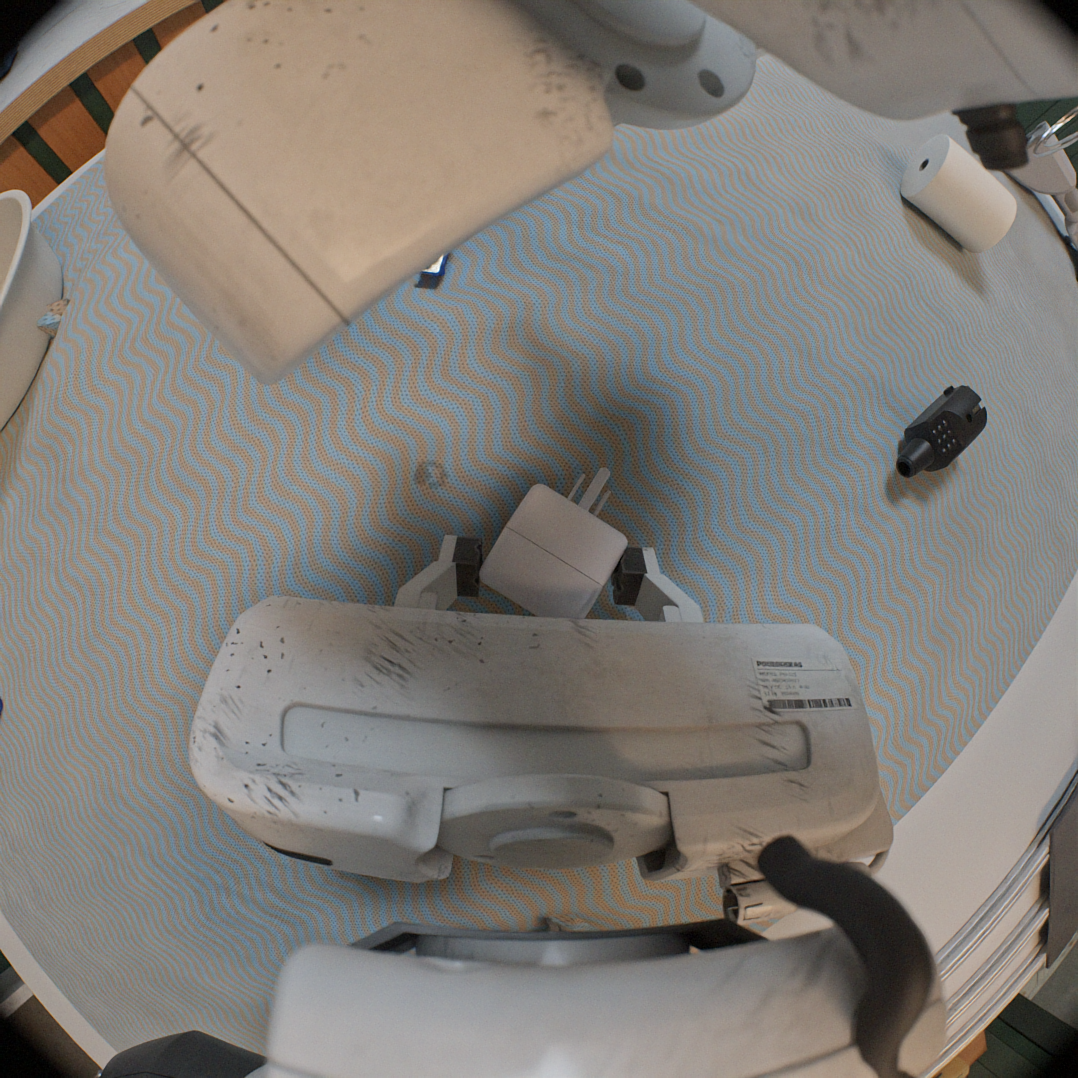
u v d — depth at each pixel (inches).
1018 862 9.39
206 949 6.99
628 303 9.38
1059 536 10.56
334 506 8.40
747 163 10.30
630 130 9.99
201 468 8.16
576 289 9.27
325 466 8.45
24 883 6.18
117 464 7.91
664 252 9.62
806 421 9.59
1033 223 12.66
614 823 3.92
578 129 2.08
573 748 4.63
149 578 7.82
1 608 7.12
